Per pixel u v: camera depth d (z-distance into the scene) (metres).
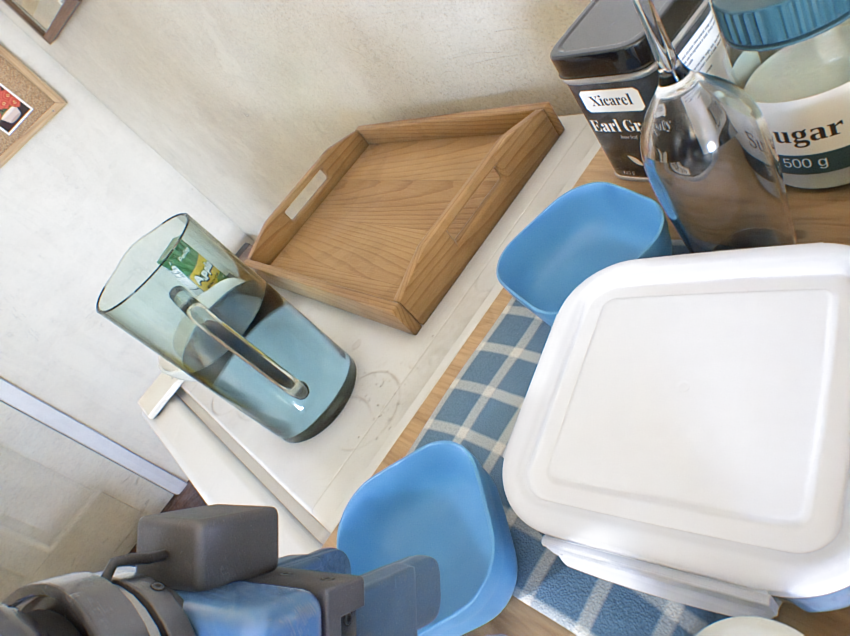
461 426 0.412
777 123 0.329
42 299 1.908
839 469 0.210
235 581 0.194
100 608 0.152
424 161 0.731
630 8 0.388
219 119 1.357
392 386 0.519
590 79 0.403
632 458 0.256
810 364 0.235
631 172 0.457
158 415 0.773
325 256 0.734
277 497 0.547
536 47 0.599
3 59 1.735
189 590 0.184
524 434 0.295
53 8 1.382
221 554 0.190
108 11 1.216
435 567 0.272
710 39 0.389
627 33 0.372
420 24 0.676
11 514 1.972
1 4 1.655
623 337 0.298
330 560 0.288
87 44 1.485
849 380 0.226
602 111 0.422
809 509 0.207
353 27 0.758
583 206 0.428
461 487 0.363
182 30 1.077
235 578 0.194
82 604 0.151
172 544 0.189
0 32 1.727
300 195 1.461
